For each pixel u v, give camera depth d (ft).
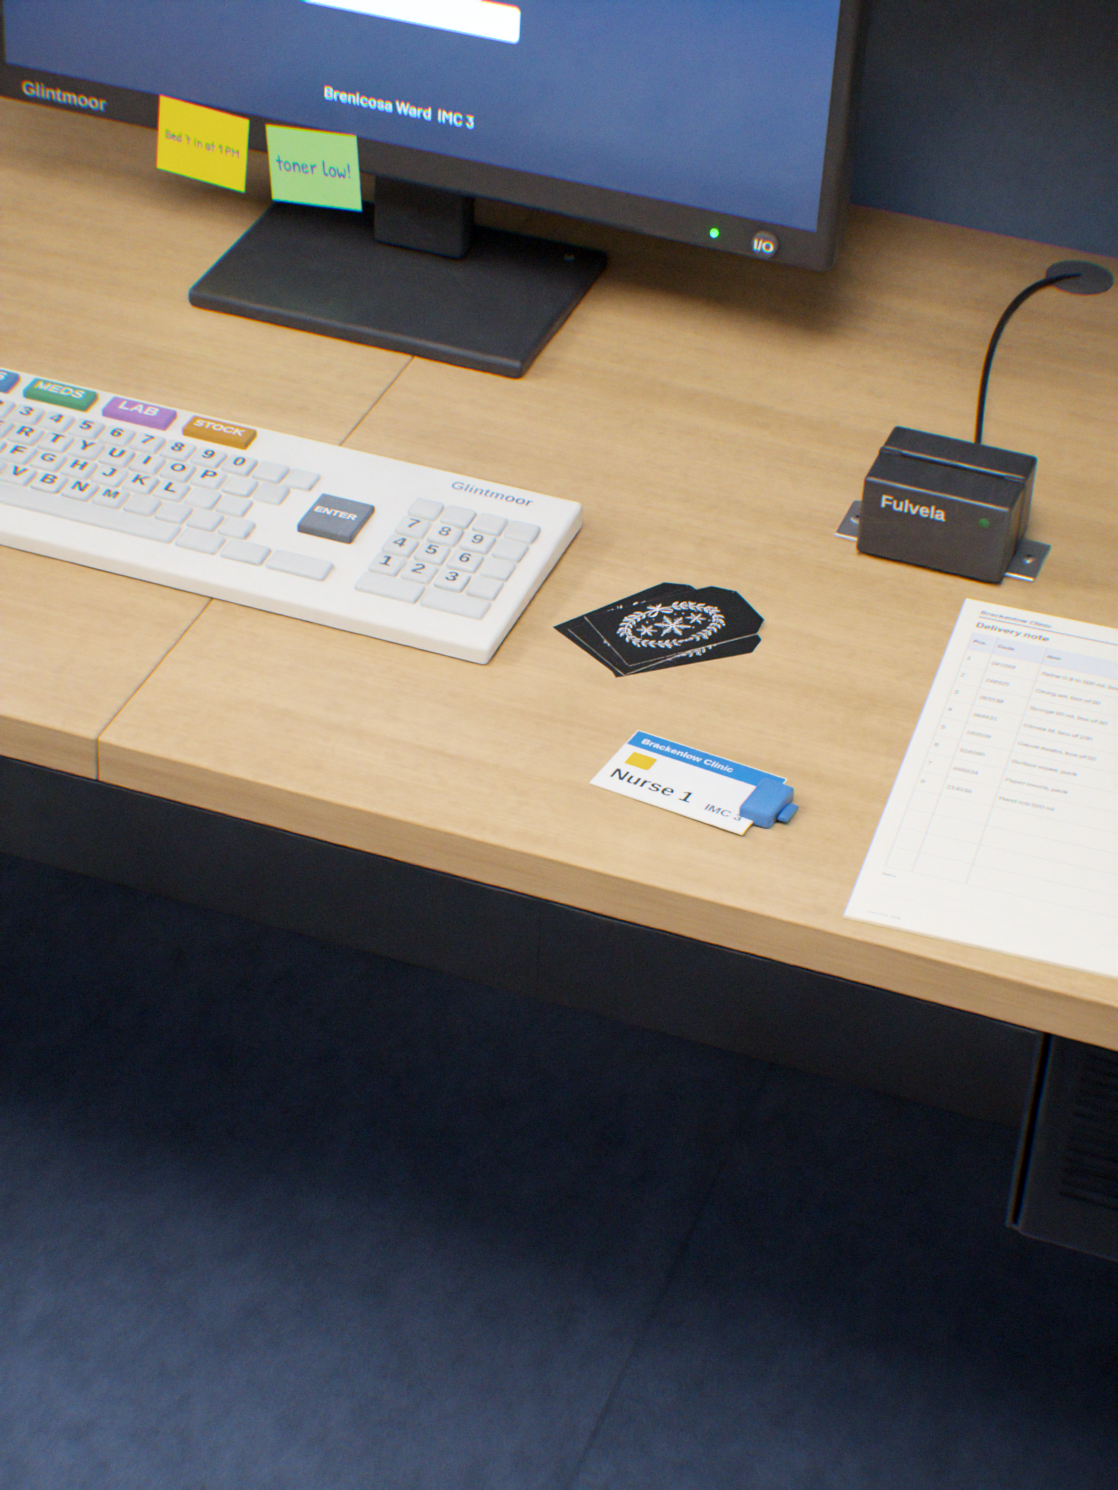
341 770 5.665
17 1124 8.537
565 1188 8.448
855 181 7.405
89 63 6.951
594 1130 8.624
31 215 7.202
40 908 9.233
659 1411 7.862
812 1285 8.217
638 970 8.854
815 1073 8.837
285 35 6.756
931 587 6.206
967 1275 8.270
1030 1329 8.133
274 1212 8.329
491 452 6.513
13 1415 7.755
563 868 5.507
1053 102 7.146
